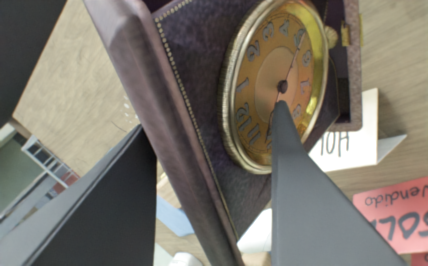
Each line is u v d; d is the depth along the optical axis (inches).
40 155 148.85
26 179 143.65
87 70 21.04
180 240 32.69
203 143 3.47
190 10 2.97
